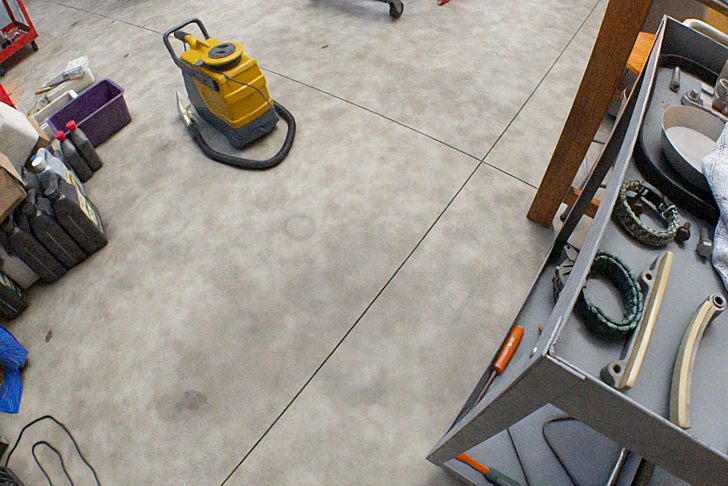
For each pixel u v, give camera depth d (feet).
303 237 4.521
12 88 5.971
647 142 1.524
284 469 3.183
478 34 6.967
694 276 1.157
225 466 3.192
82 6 9.563
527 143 5.266
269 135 5.502
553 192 4.061
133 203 4.925
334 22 7.339
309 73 6.330
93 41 7.915
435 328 3.873
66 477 3.037
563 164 3.739
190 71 4.889
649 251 1.222
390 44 6.773
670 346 1.032
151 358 3.759
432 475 3.119
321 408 3.482
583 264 1.009
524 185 4.845
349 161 5.151
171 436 3.330
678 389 0.883
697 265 1.180
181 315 4.024
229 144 5.443
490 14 7.470
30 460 3.089
